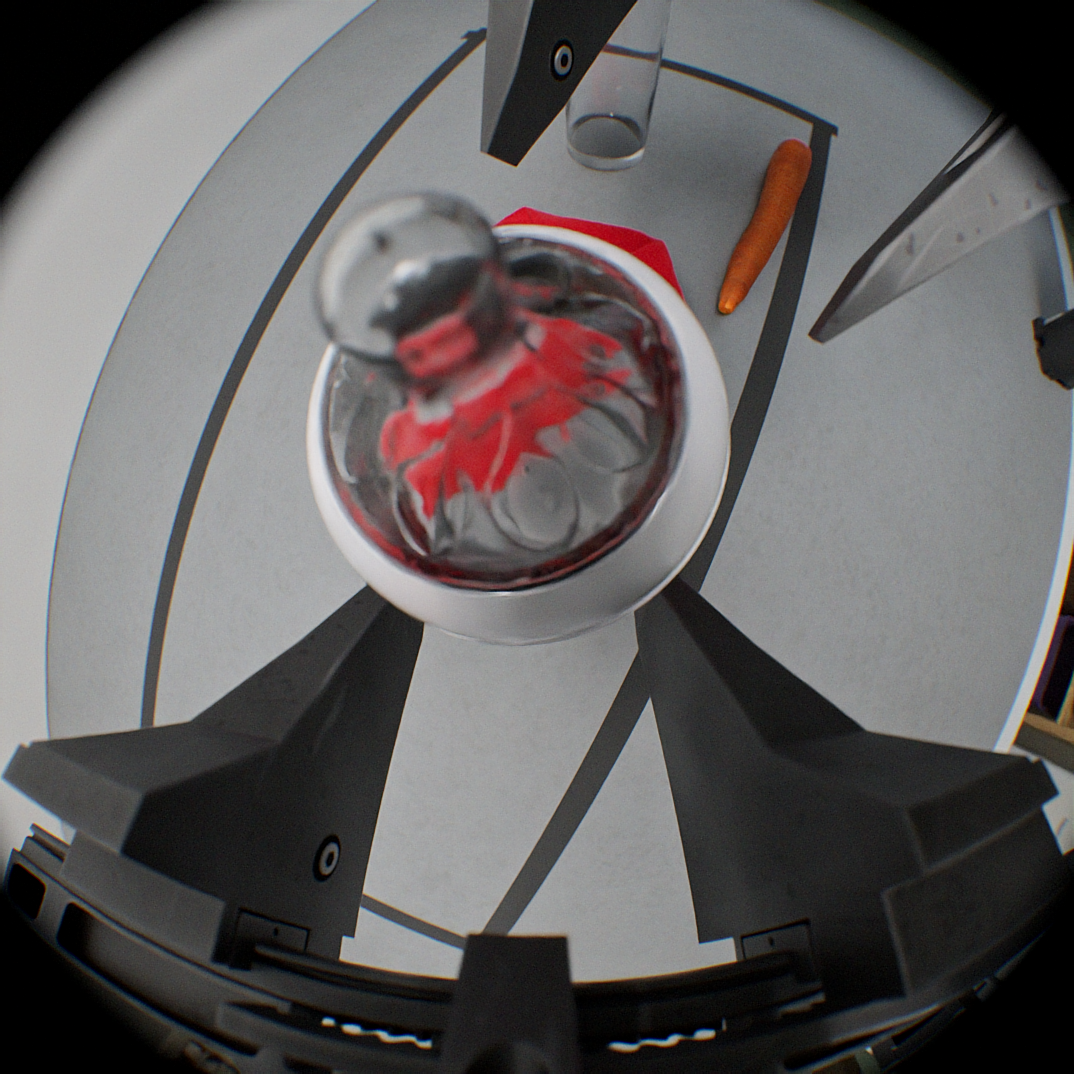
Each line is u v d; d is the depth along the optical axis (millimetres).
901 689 212
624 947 226
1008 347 199
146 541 246
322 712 54
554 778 228
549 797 228
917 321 207
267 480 237
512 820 230
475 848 232
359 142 231
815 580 216
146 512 245
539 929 230
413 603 56
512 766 229
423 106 228
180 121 180
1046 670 700
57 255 156
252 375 237
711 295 218
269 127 237
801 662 217
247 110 228
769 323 215
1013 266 194
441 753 232
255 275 237
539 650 227
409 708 233
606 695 225
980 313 201
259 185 237
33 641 243
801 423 216
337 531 57
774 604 218
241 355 238
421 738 232
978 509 206
